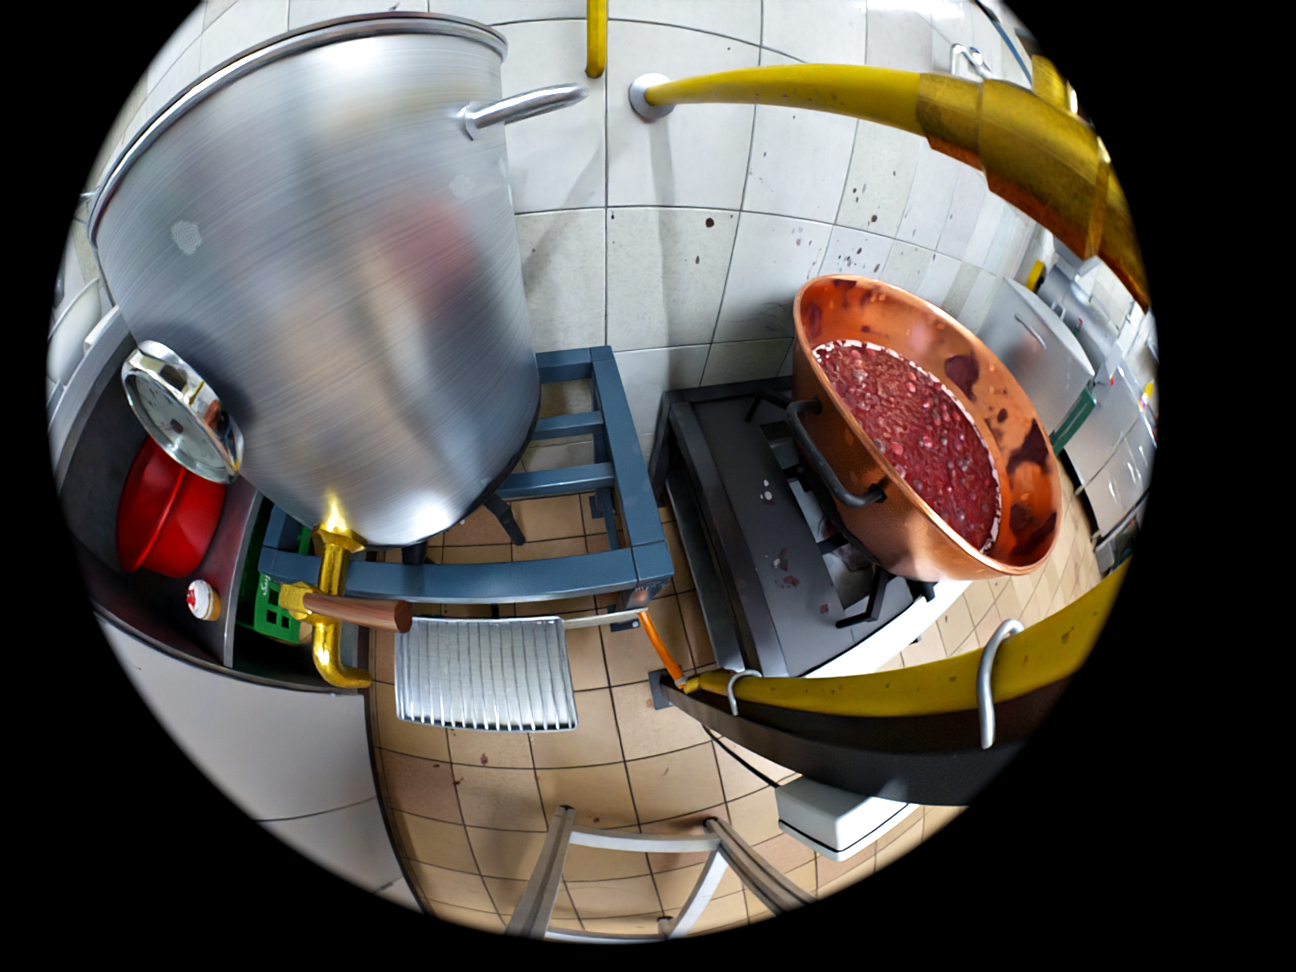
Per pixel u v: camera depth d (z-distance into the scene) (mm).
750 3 190
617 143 334
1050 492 140
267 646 361
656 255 453
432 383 156
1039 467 185
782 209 415
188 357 61
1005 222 395
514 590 263
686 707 345
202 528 235
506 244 187
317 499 141
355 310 107
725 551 397
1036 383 288
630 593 339
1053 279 349
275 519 275
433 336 146
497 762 388
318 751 168
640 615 443
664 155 350
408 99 80
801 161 359
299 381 101
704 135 333
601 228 413
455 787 314
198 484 247
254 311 74
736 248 459
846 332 515
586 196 379
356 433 132
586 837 201
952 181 347
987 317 457
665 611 678
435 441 174
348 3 113
